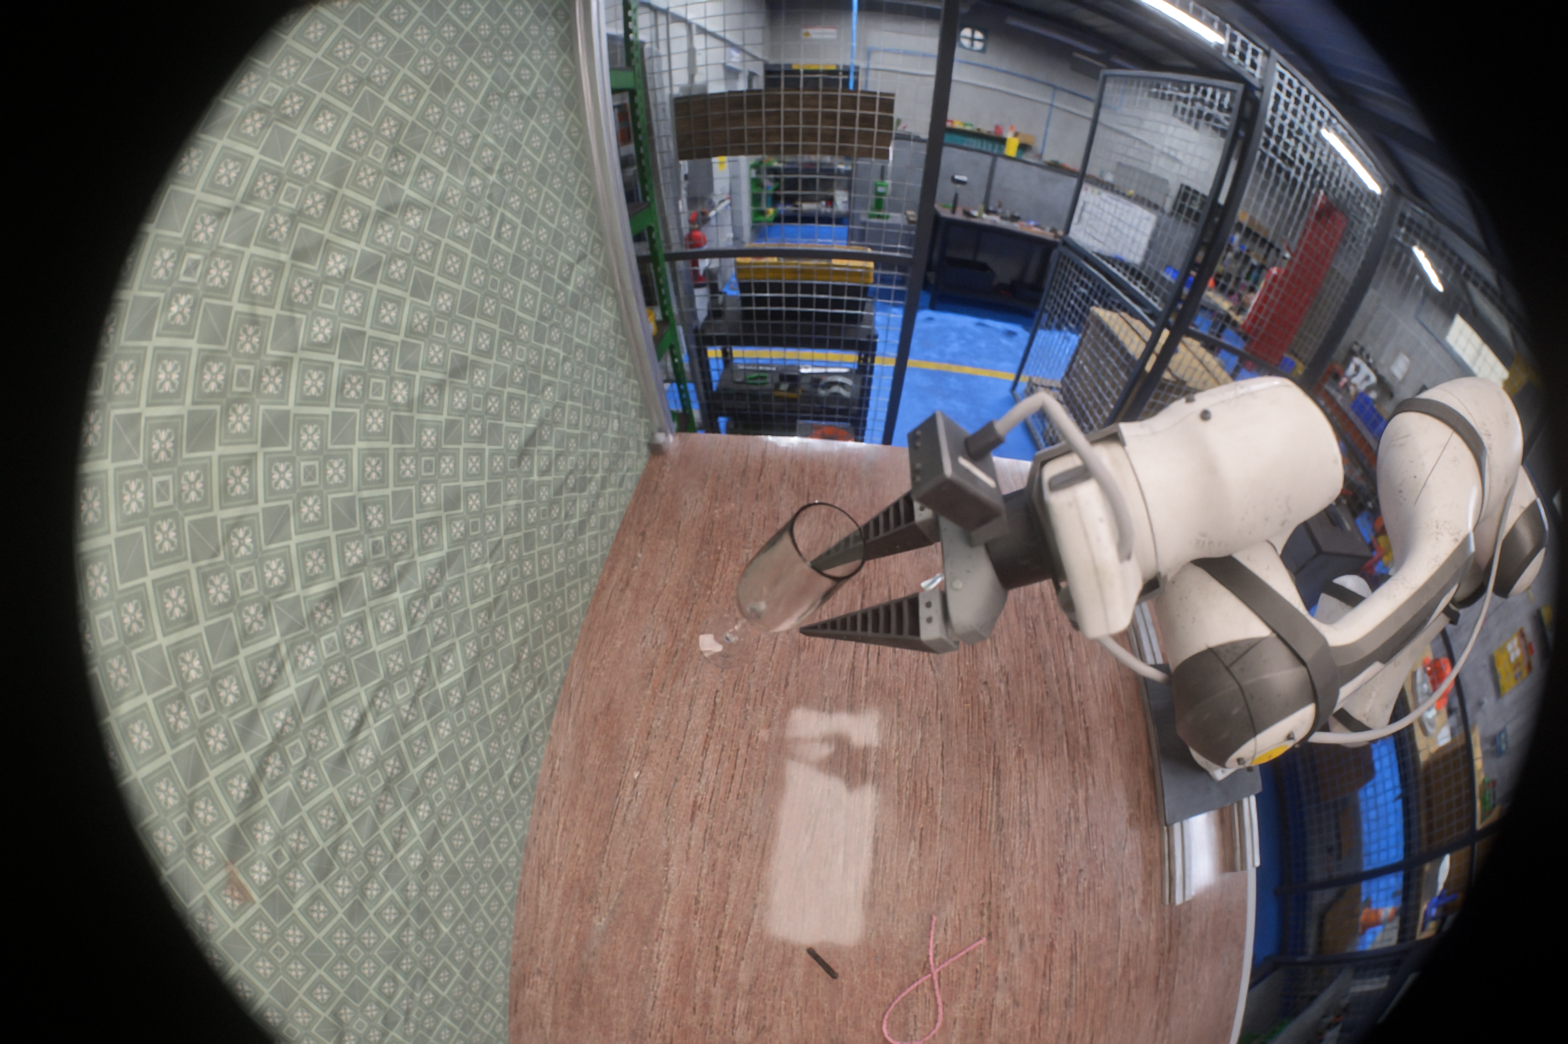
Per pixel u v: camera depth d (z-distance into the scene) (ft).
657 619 2.346
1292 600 0.451
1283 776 3.596
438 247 0.904
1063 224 9.612
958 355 9.500
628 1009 1.085
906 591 2.505
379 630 0.907
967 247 10.814
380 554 0.921
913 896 1.528
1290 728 0.368
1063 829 1.669
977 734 2.003
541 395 1.732
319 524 0.676
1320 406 3.318
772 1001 1.199
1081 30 7.157
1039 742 1.960
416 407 1.014
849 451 3.196
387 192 0.599
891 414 5.301
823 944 1.389
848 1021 1.137
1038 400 0.530
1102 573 0.469
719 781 1.846
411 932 0.655
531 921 1.280
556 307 1.697
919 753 1.952
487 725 1.421
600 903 1.415
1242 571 0.529
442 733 1.147
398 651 0.984
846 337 4.663
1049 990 1.138
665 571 2.537
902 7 8.772
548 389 1.779
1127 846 1.559
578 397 2.057
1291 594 0.460
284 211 0.283
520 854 1.468
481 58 0.606
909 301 4.063
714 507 2.842
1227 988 0.781
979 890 1.524
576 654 2.184
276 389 0.466
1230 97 6.136
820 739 1.993
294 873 0.316
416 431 1.033
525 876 1.422
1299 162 6.261
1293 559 2.860
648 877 1.531
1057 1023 1.000
